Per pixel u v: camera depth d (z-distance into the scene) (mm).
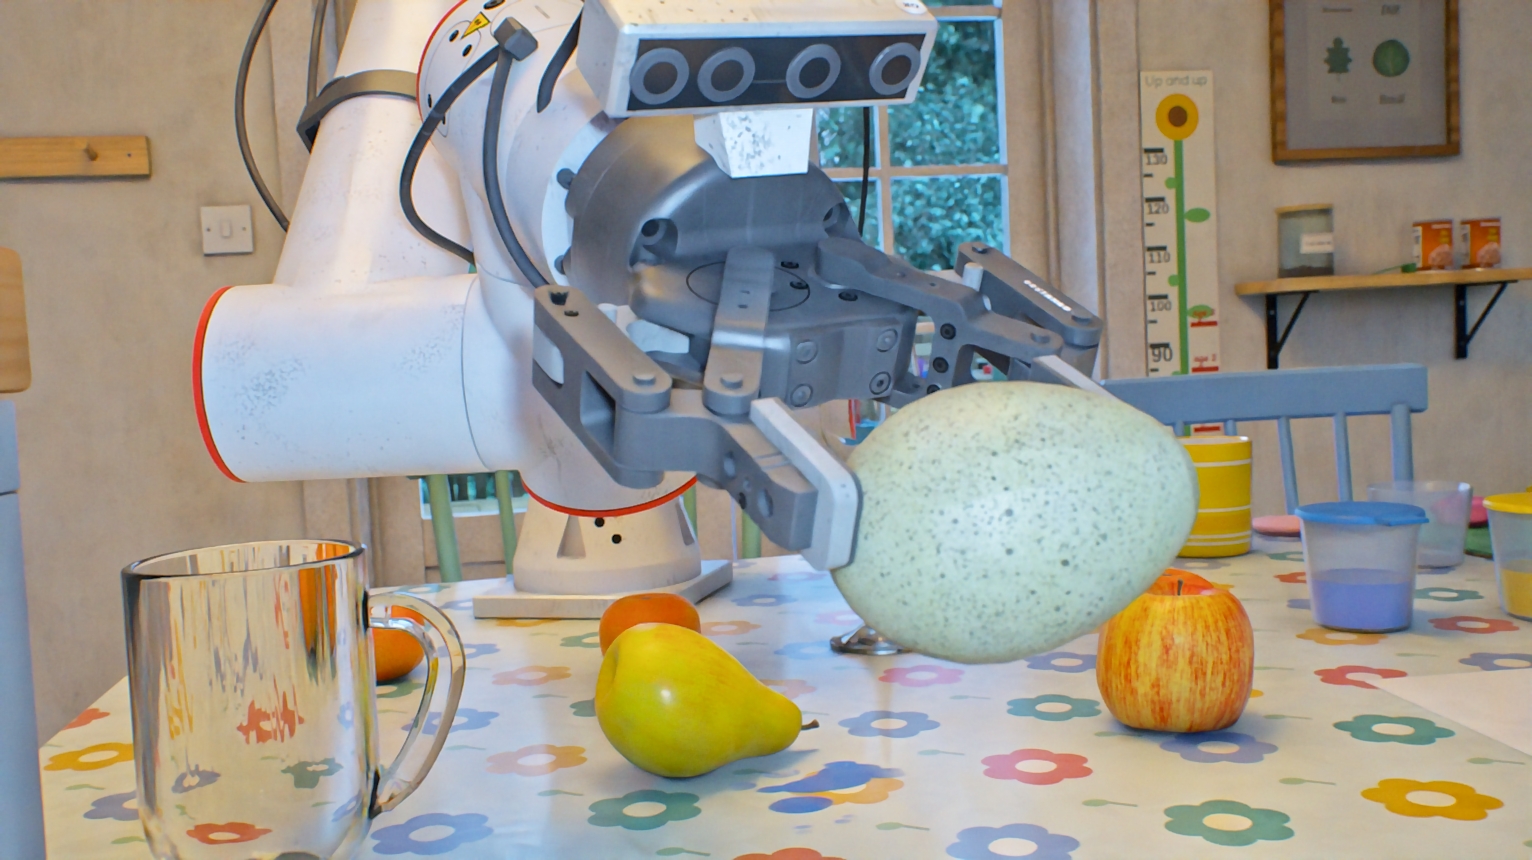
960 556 268
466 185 483
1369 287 2789
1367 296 2961
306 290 536
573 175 401
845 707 751
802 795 611
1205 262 2885
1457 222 2990
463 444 525
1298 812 563
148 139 2500
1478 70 2980
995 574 268
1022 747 665
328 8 2631
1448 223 2858
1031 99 3042
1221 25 2868
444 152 500
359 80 611
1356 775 604
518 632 995
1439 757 624
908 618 278
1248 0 2876
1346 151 2909
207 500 2555
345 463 535
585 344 311
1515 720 671
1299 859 515
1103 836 546
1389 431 2987
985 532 267
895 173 3002
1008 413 277
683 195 361
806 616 1000
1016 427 274
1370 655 811
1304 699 726
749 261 345
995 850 537
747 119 356
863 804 596
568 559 1039
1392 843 526
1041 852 532
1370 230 2954
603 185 381
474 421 519
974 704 745
